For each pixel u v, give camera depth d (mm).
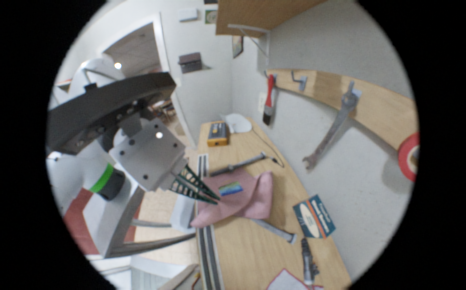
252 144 371
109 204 104
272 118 371
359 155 69
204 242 119
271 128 396
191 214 607
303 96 186
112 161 687
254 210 162
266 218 152
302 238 99
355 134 76
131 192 166
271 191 203
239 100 834
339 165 112
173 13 272
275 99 316
